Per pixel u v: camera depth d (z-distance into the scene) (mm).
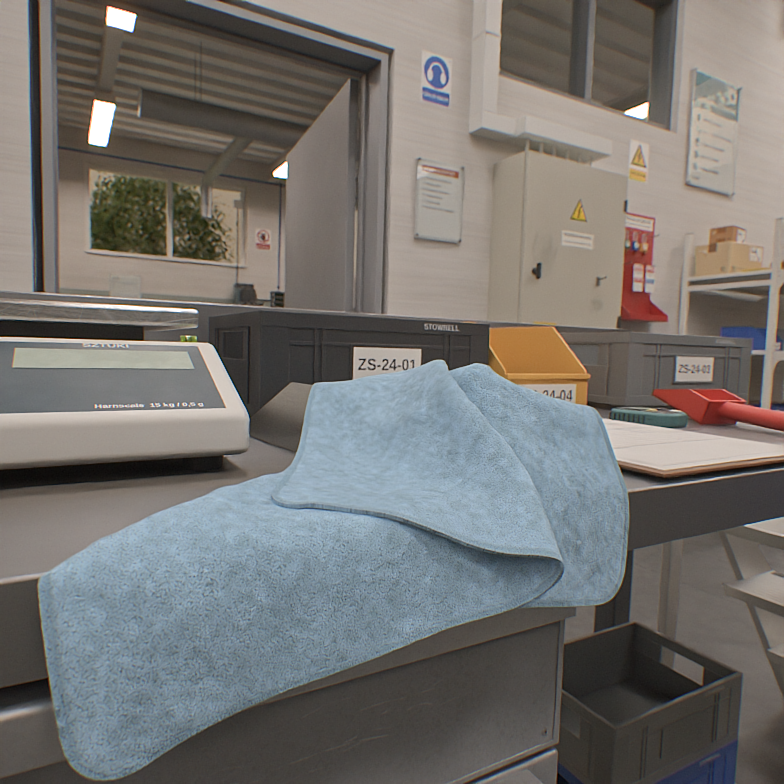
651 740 828
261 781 295
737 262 3107
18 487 329
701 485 401
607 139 2699
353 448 377
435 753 349
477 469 320
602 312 2675
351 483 331
